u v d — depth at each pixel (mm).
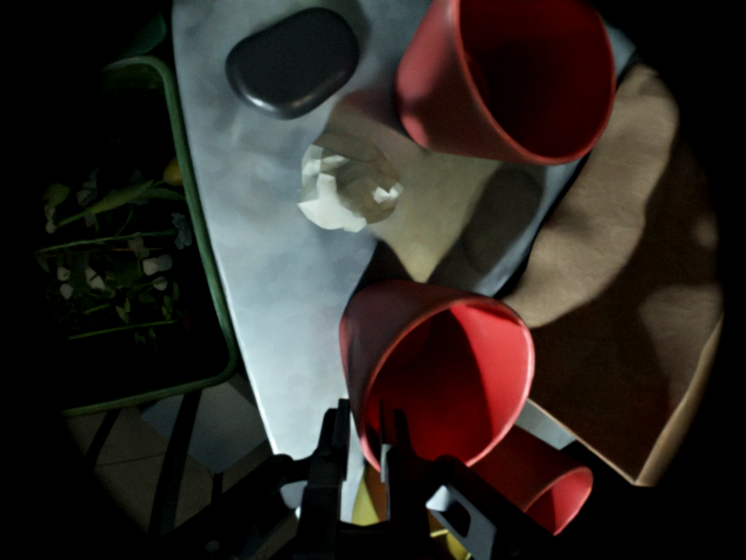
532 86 180
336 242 207
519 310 247
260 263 193
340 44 160
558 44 154
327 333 221
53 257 492
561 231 245
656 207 205
